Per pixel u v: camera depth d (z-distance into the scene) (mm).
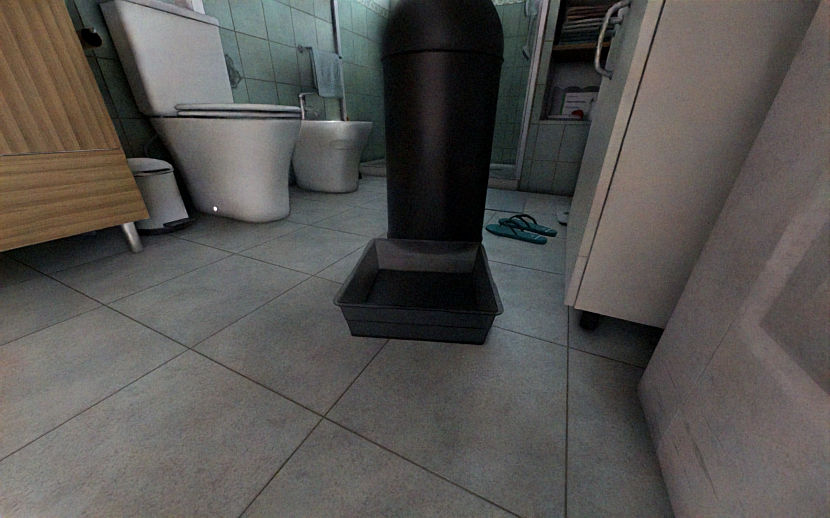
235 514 334
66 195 775
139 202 914
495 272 880
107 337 598
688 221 474
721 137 421
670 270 511
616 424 441
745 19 371
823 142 240
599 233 536
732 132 414
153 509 337
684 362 371
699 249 482
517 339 610
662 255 507
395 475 373
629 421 445
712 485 285
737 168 426
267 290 770
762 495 232
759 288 279
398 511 339
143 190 1048
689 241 484
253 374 517
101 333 609
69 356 549
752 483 243
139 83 1105
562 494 356
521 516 337
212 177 1216
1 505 339
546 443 413
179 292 755
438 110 807
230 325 638
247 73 1568
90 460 384
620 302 567
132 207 901
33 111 701
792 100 282
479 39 754
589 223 538
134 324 636
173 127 1118
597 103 912
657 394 420
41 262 897
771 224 277
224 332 617
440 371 529
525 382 509
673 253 500
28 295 733
